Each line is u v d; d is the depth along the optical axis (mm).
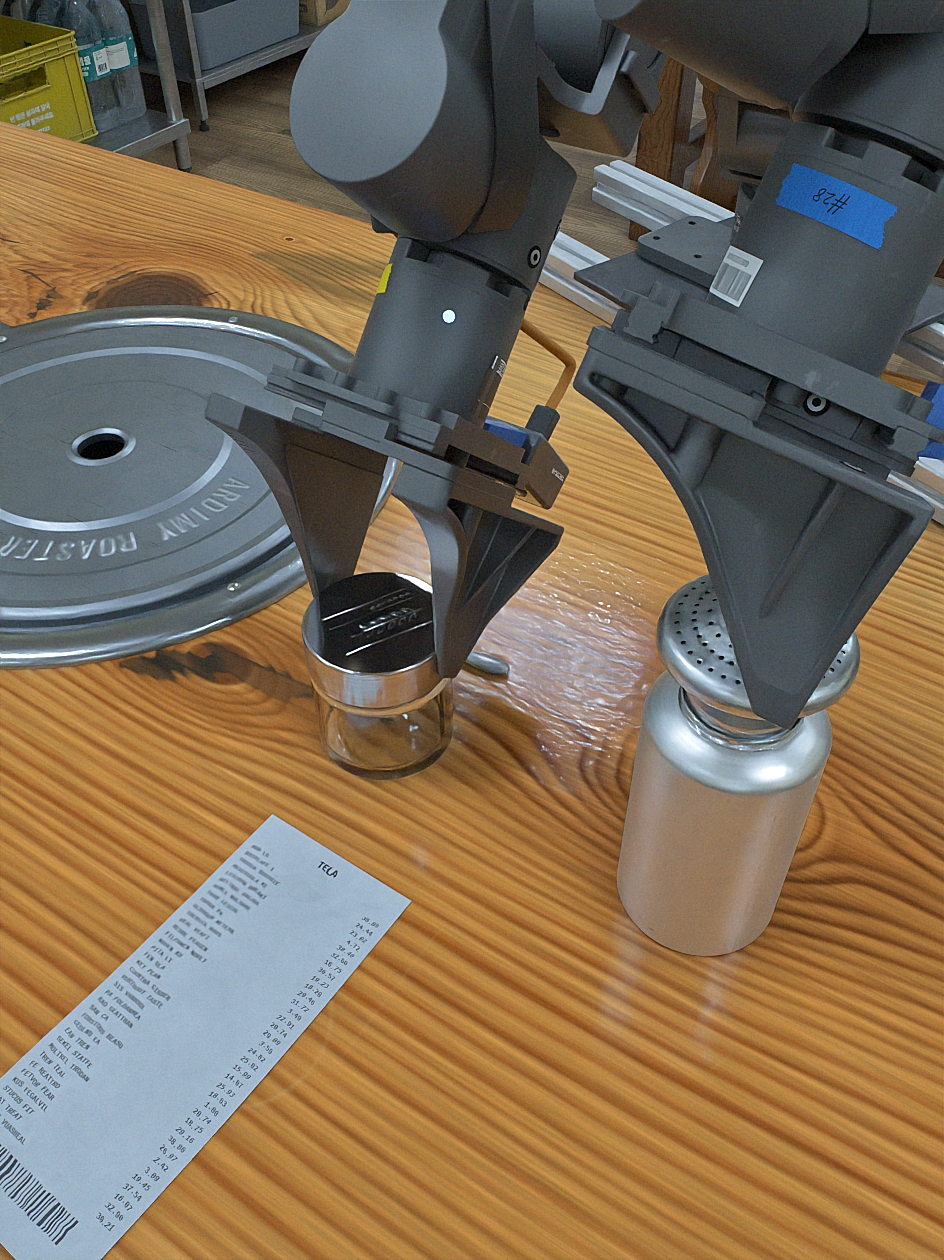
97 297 830
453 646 450
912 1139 378
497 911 445
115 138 2598
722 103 646
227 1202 365
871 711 522
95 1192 366
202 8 3223
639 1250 353
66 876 457
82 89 2507
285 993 418
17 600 575
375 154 329
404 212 354
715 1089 391
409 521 630
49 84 2427
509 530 432
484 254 392
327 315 808
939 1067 397
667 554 607
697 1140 379
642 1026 409
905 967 426
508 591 454
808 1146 377
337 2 3345
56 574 592
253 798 487
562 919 442
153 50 3062
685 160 2433
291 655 551
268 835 471
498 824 476
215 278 852
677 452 295
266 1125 383
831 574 304
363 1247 354
